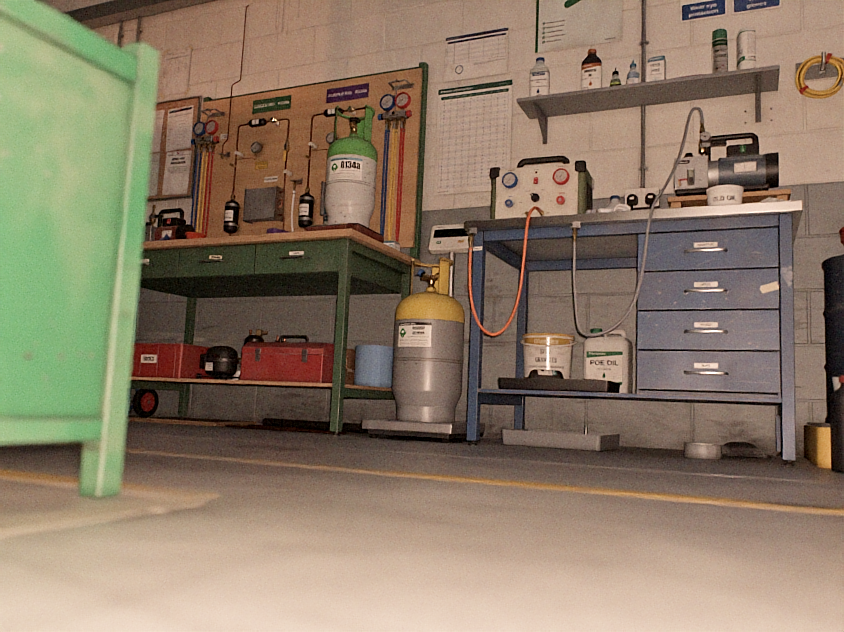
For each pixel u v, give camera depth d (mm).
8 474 1230
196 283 3596
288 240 3192
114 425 1036
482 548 780
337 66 4067
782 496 1421
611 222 2639
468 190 3645
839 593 642
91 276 1016
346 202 3233
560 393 2647
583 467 1935
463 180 3663
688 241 2540
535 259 3357
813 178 3032
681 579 673
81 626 465
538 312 3429
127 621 480
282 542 766
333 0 4137
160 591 556
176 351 3542
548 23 3589
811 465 2411
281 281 3420
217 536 782
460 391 3078
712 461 2410
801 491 1533
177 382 3713
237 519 895
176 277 3448
